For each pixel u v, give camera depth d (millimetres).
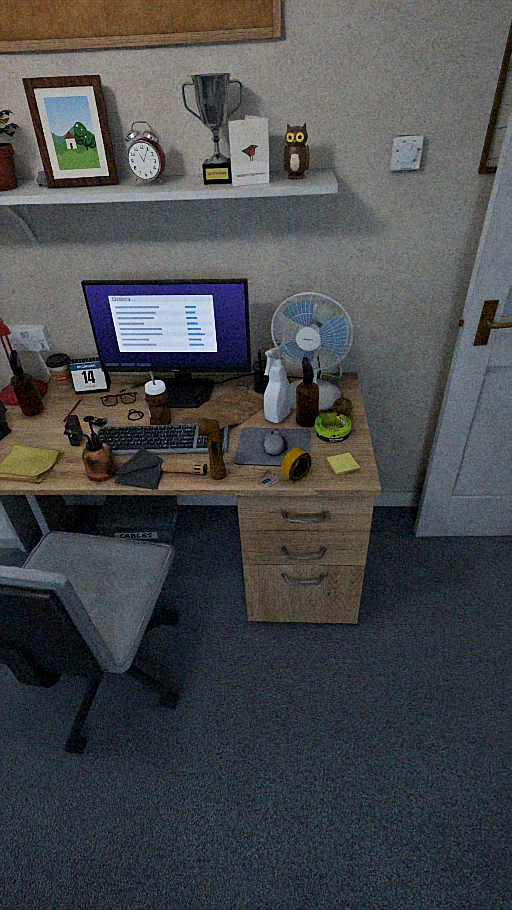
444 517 2148
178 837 1439
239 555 2203
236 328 1673
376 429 2123
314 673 1779
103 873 1388
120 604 1493
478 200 1566
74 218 1661
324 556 1656
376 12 1314
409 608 1961
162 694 1673
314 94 1423
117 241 1699
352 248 1671
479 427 1869
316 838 1421
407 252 1670
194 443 1618
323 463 1533
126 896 1350
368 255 1682
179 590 2076
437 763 1549
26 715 1720
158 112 1468
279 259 1705
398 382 1976
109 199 1414
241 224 1643
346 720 1654
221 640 1893
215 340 1704
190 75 1412
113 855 1416
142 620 1459
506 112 1426
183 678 1788
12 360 1685
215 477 1488
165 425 1695
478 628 1885
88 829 1465
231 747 1608
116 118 1484
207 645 1881
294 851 1402
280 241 1669
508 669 1762
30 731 1679
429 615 1935
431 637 1865
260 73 1401
